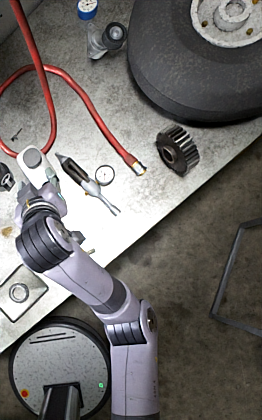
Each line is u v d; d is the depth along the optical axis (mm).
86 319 1764
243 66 639
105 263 858
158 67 698
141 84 772
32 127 900
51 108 816
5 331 936
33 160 676
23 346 1597
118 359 608
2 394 1903
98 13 844
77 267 469
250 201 1540
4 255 931
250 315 1552
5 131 921
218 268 1586
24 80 903
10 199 922
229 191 1563
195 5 668
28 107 902
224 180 1568
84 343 1518
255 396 1553
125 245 843
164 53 683
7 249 927
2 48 917
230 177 1560
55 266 473
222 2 656
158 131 814
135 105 827
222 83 655
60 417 1203
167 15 675
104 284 518
